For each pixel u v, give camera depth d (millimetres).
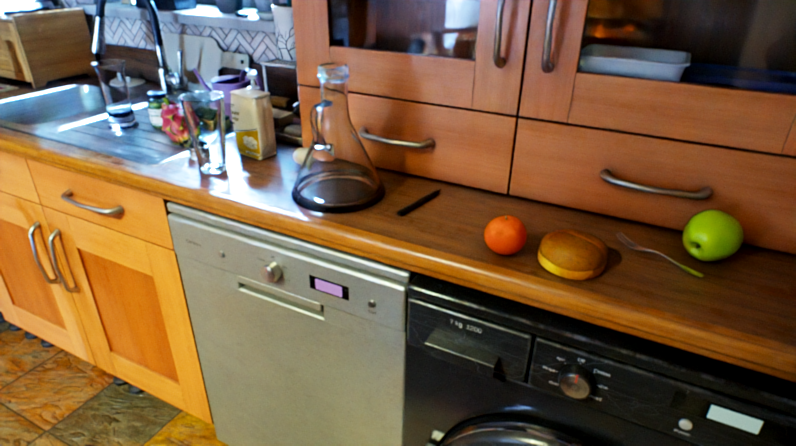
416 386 975
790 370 657
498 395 889
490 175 1044
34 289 1673
